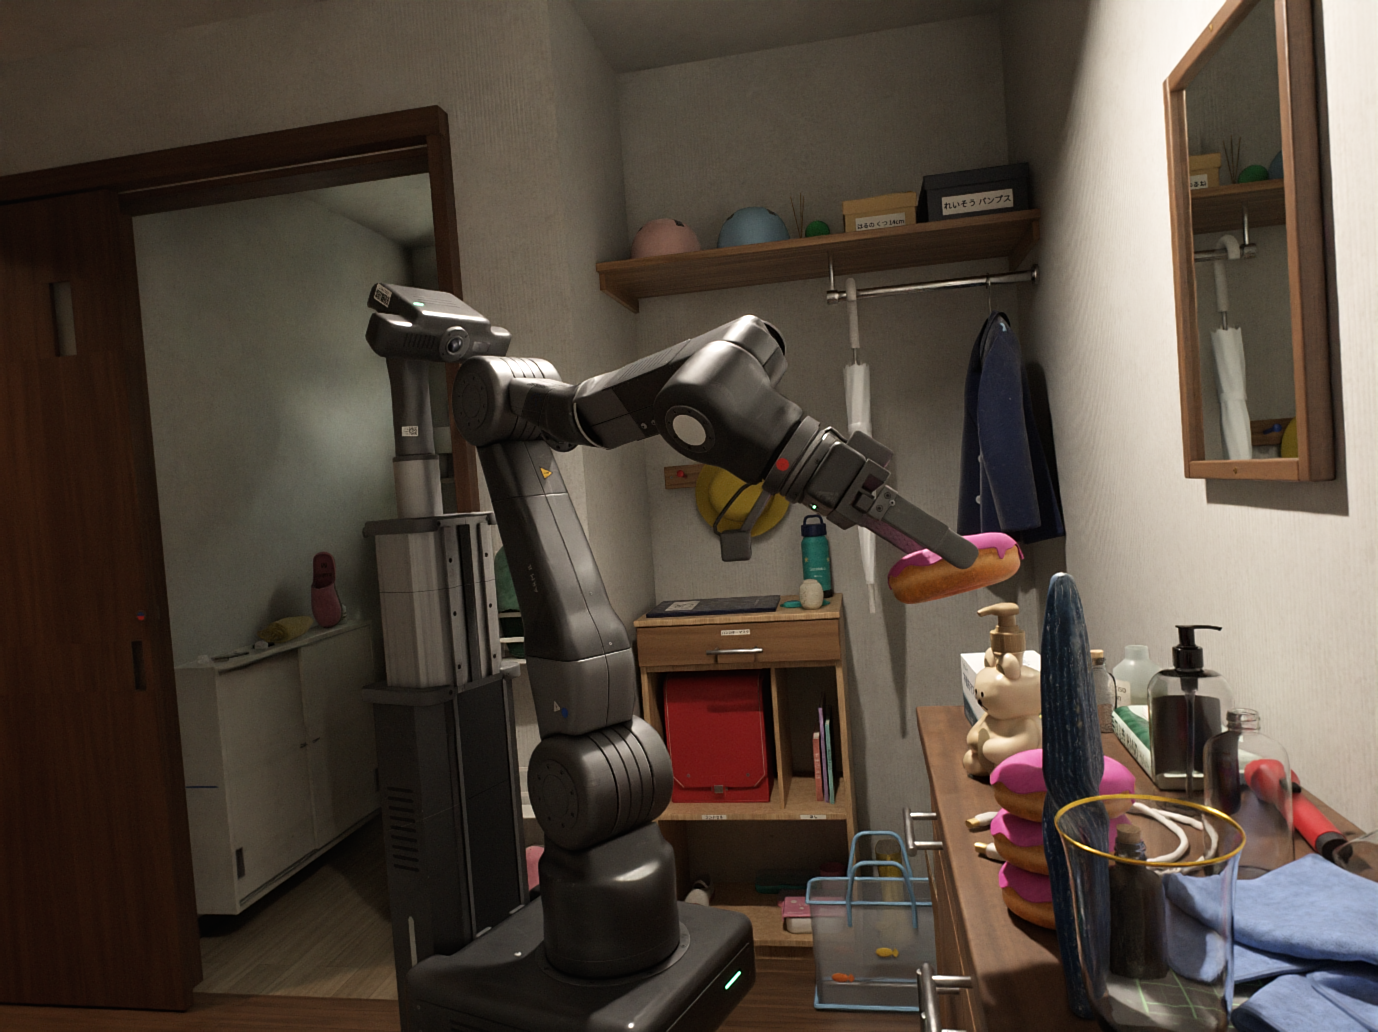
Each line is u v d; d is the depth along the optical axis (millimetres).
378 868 3082
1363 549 812
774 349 777
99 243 2210
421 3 2072
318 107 2131
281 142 2094
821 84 2496
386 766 1036
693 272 2339
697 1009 926
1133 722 1064
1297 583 942
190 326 2792
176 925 2259
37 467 2273
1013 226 2116
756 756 2347
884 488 676
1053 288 1984
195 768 2599
